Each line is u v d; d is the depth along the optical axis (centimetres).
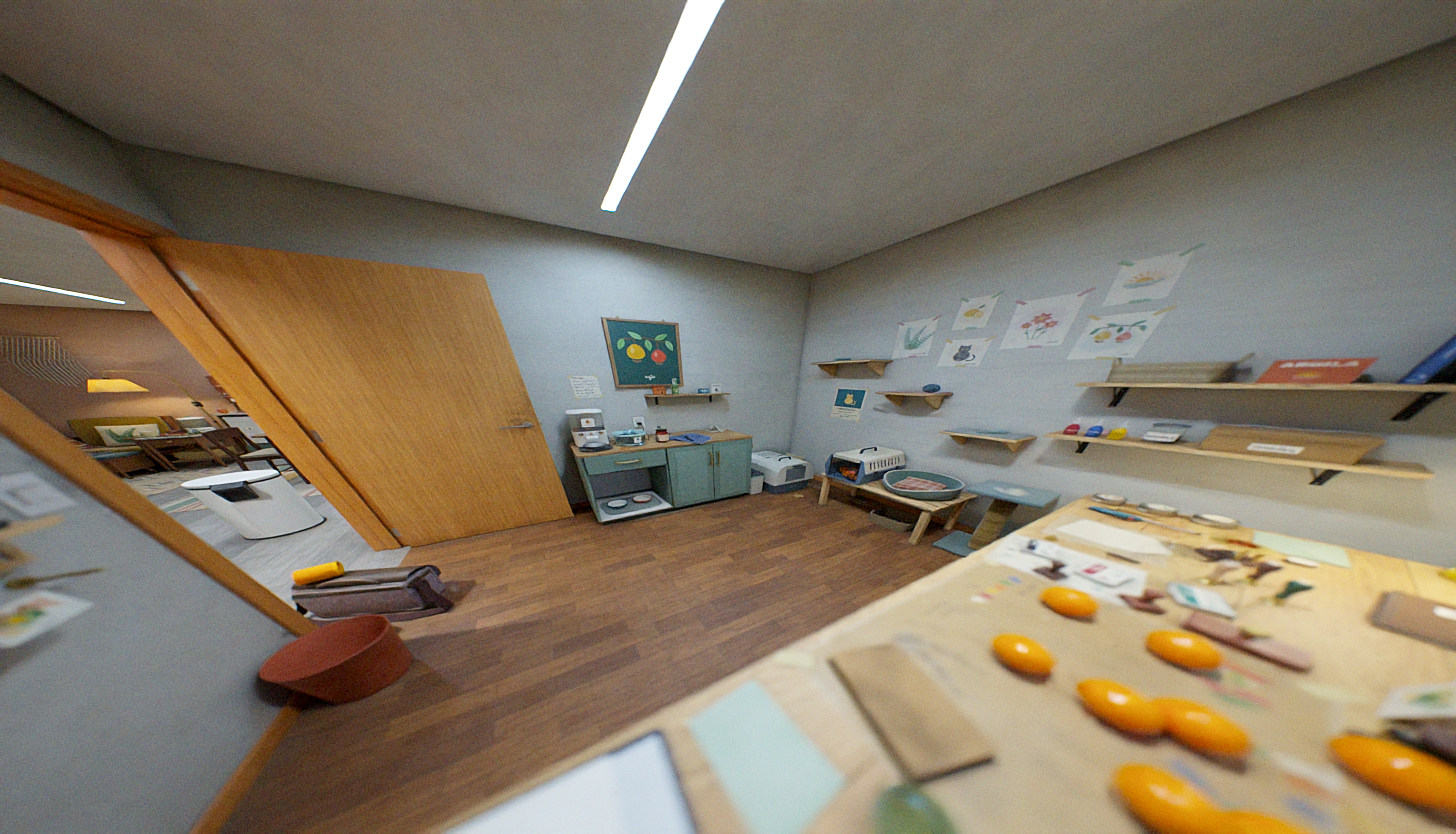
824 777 33.6
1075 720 39.1
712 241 162.5
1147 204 103.5
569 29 63.3
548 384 177.2
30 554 53.0
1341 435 83.6
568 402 186.7
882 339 191.6
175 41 64.9
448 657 104.3
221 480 167.6
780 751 36.0
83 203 79.6
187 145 93.5
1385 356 81.7
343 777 73.0
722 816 30.8
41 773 48.9
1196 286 100.7
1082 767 34.4
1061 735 37.5
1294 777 33.4
